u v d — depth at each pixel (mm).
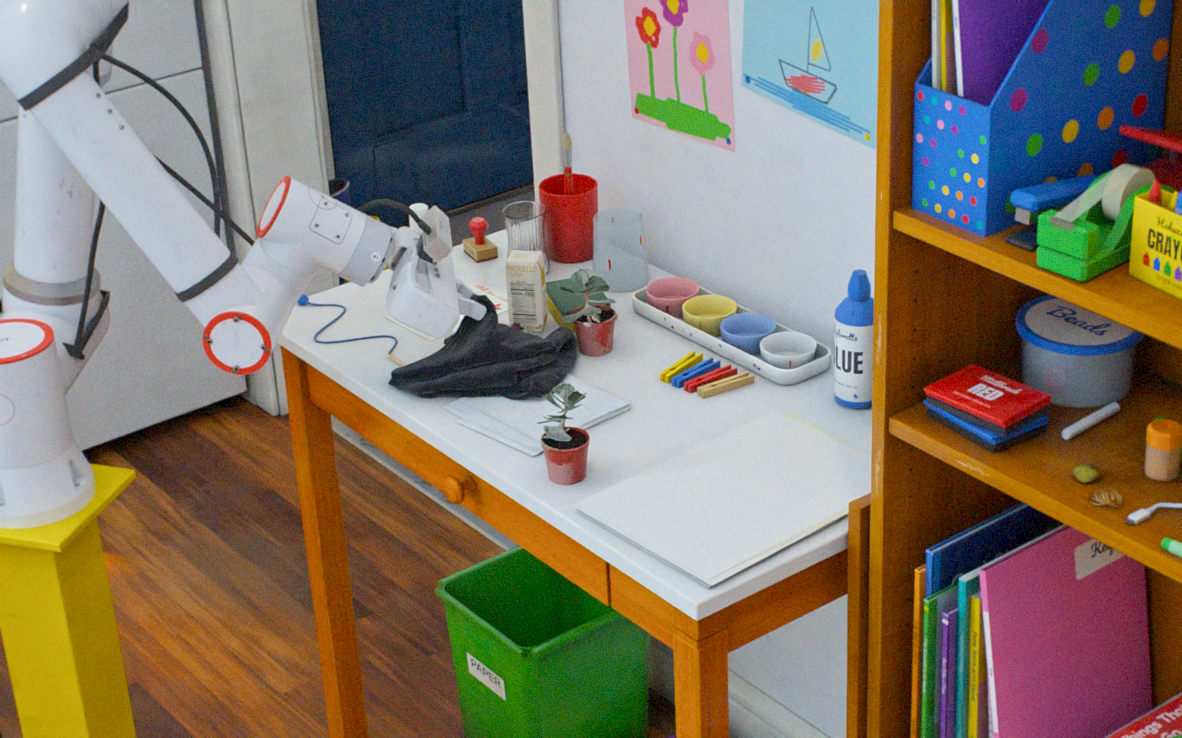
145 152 2395
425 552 3642
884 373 2155
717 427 2495
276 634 3446
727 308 2730
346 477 3877
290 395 2853
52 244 2572
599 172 2971
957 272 2168
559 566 2436
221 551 3674
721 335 2660
